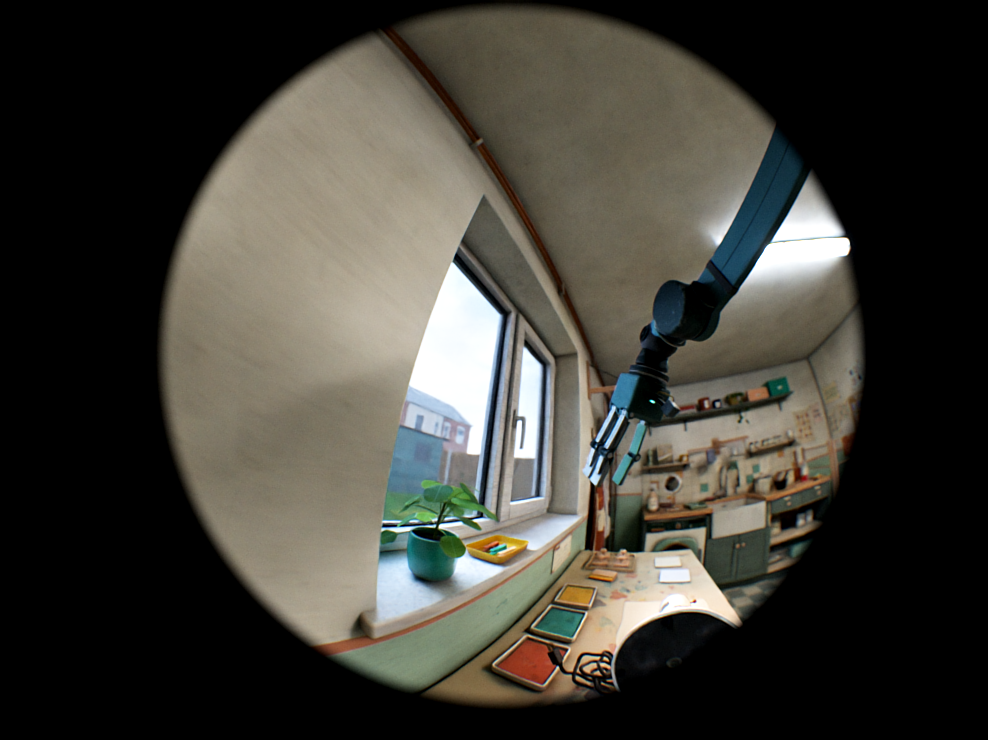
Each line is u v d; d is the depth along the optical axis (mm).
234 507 76
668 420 2273
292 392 162
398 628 133
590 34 228
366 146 242
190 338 70
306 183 167
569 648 225
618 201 810
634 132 523
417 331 334
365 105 218
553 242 1071
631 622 291
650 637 134
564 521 845
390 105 272
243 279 118
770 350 1510
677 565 543
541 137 618
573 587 532
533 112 530
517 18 204
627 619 309
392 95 271
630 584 506
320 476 167
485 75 406
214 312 92
